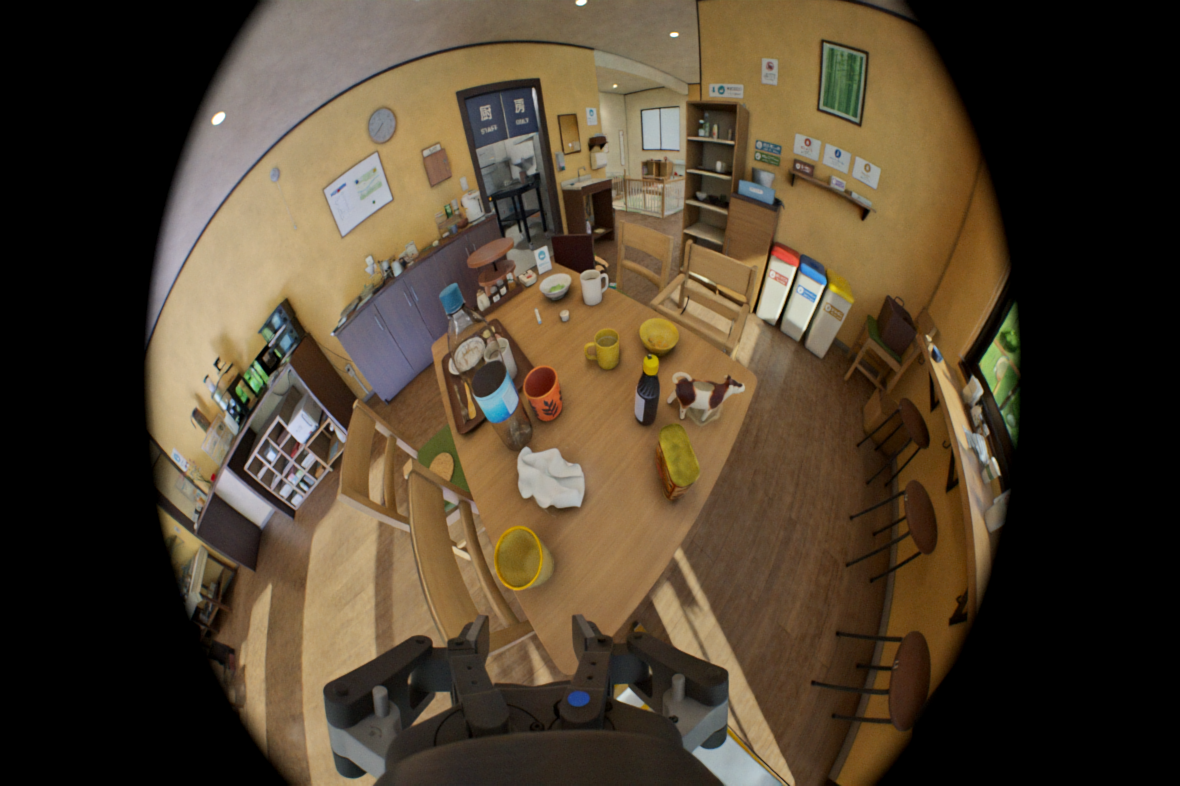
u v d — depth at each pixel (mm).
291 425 919
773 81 782
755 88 934
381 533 1012
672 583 779
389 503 562
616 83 3374
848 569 465
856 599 355
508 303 943
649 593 775
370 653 527
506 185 4523
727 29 754
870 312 914
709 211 1964
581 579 327
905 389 586
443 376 718
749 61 820
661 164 4819
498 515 414
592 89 2172
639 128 4653
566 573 336
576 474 430
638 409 470
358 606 682
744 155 1324
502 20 942
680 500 380
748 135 1234
